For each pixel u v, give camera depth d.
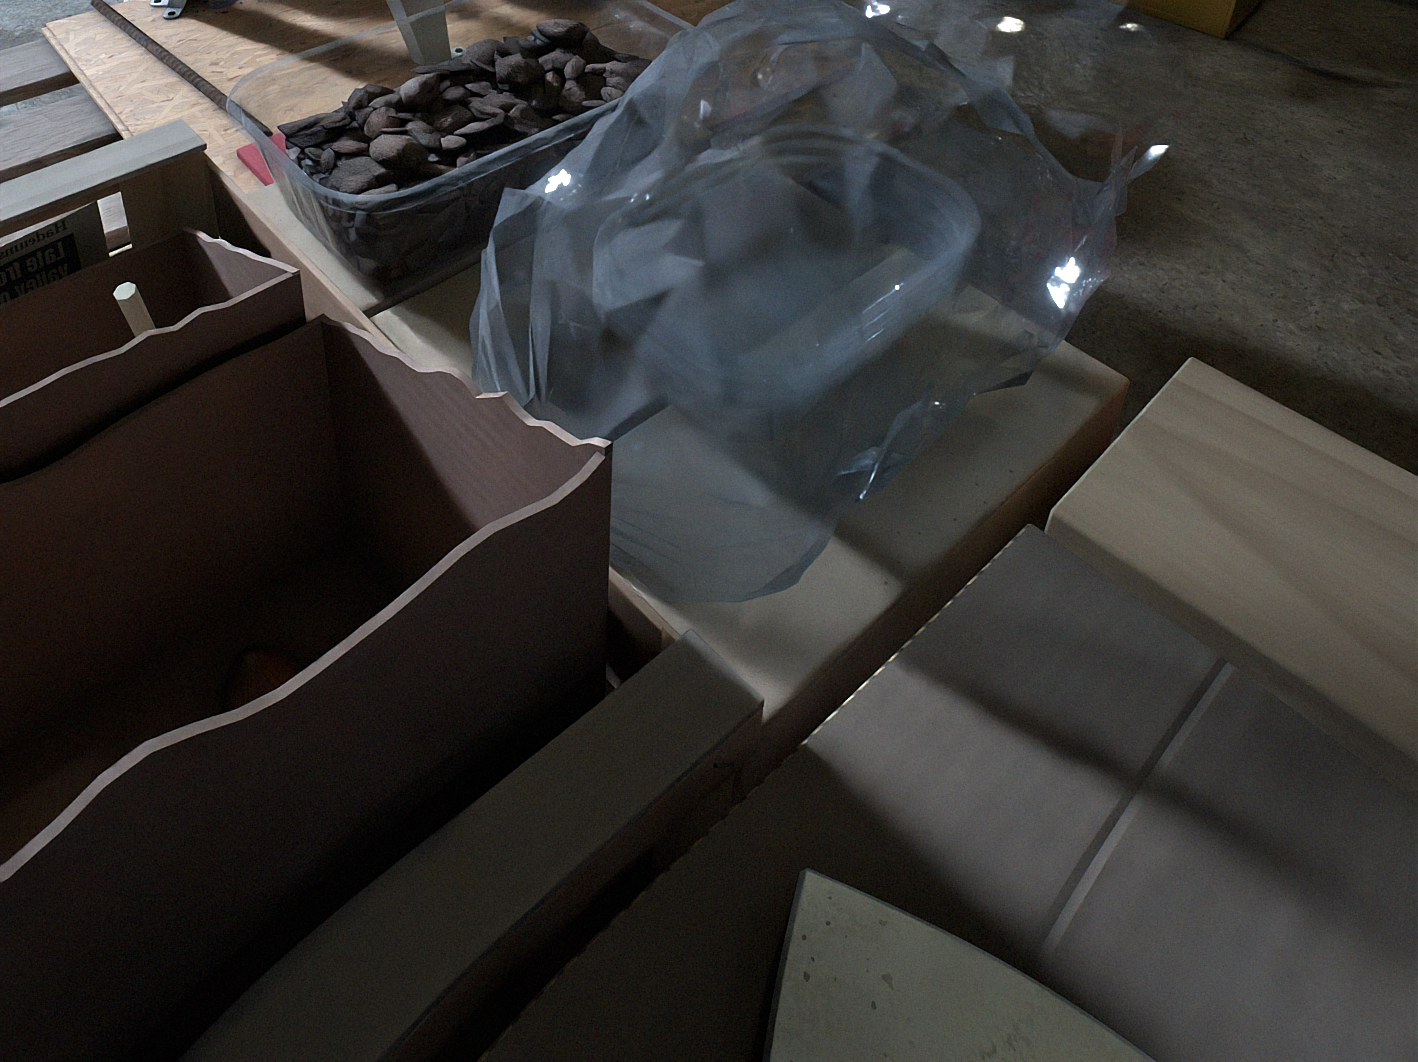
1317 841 0.301
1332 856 0.299
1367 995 0.280
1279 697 0.346
